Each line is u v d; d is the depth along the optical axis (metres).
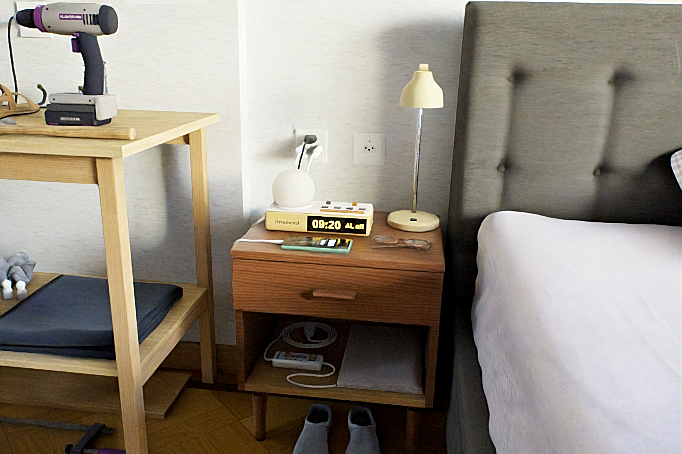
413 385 1.378
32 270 1.698
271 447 1.468
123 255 1.134
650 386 0.680
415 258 1.254
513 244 1.170
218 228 1.668
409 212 1.517
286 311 1.305
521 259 1.096
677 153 1.306
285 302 1.299
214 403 1.640
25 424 1.516
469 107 1.357
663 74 1.283
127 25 1.530
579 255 1.105
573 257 1.092
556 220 1.329
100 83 1.243
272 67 1.578
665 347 0.769
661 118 1.310
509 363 0.953
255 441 1.489
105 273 1.759
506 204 1.416
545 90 1.325
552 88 1.322
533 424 0.747
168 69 1.550
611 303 0.898
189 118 1.422
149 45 1.538
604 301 0.906
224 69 1.531
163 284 1.536
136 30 1.531
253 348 1.459
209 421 1.562
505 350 0.976
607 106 1.325
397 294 1.258
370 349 1.544
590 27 1.273
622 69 1.297
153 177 1.647
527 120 1.350
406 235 1.404
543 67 1.311
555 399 0.687
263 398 1.447
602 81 1.320
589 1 1.432
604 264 1.062
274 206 1.415
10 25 1.458
